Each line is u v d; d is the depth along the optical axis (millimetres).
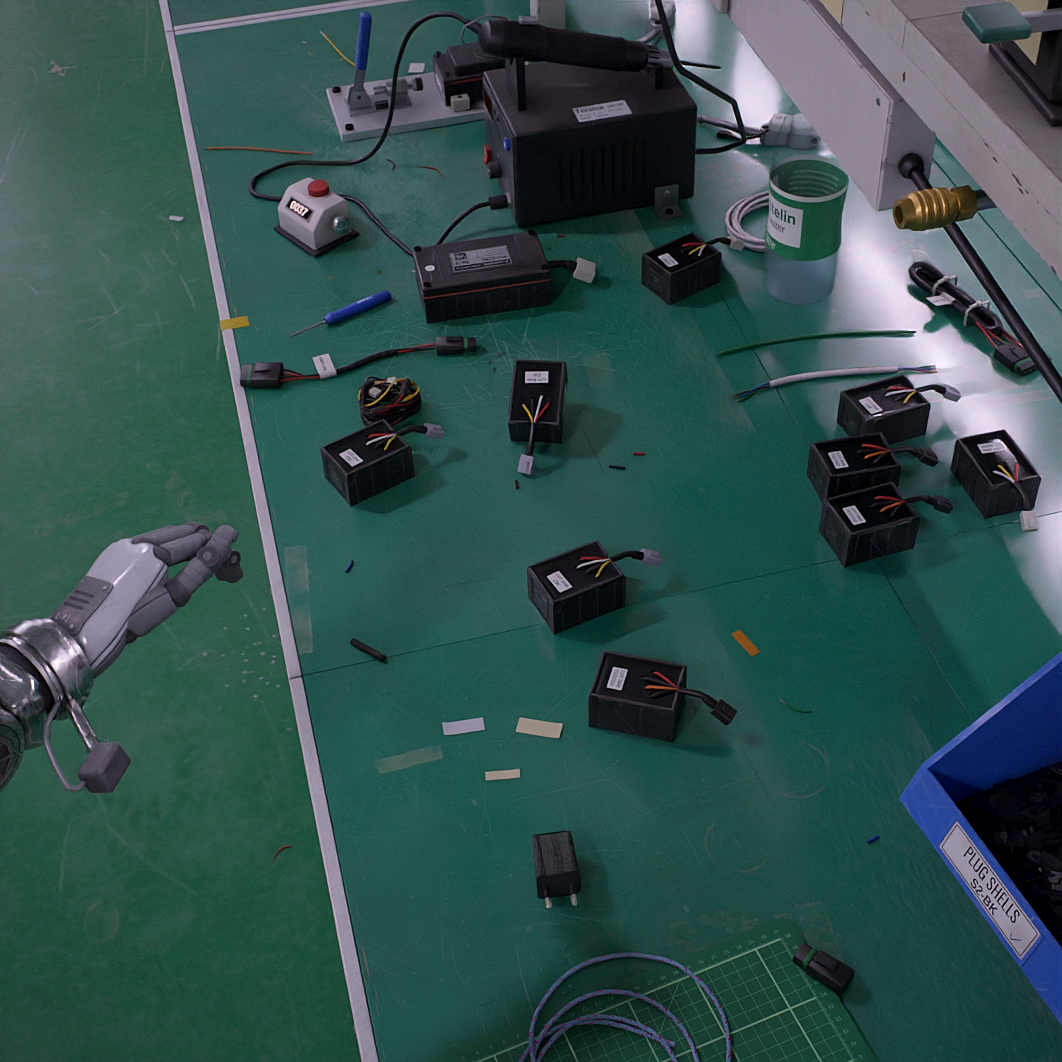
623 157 1761
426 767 1255
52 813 2210
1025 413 1544
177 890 2114
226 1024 1971
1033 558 1402
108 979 2021
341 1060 1932
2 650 943
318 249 1773
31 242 3243
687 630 1351
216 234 1810
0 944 2062
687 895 1163
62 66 3783
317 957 2035
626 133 1742
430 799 1232
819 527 1427
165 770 2259
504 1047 1078
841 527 1384
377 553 1430
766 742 1262
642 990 1105
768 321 1663
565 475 1497
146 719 2327
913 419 1504
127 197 3356
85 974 2027
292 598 1392
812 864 1179
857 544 1382
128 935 2066
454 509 1468
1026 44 954
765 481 1483
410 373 1616
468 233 1796
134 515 2644
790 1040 1075
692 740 1266
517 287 1667
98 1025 1975
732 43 2104
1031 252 1737
